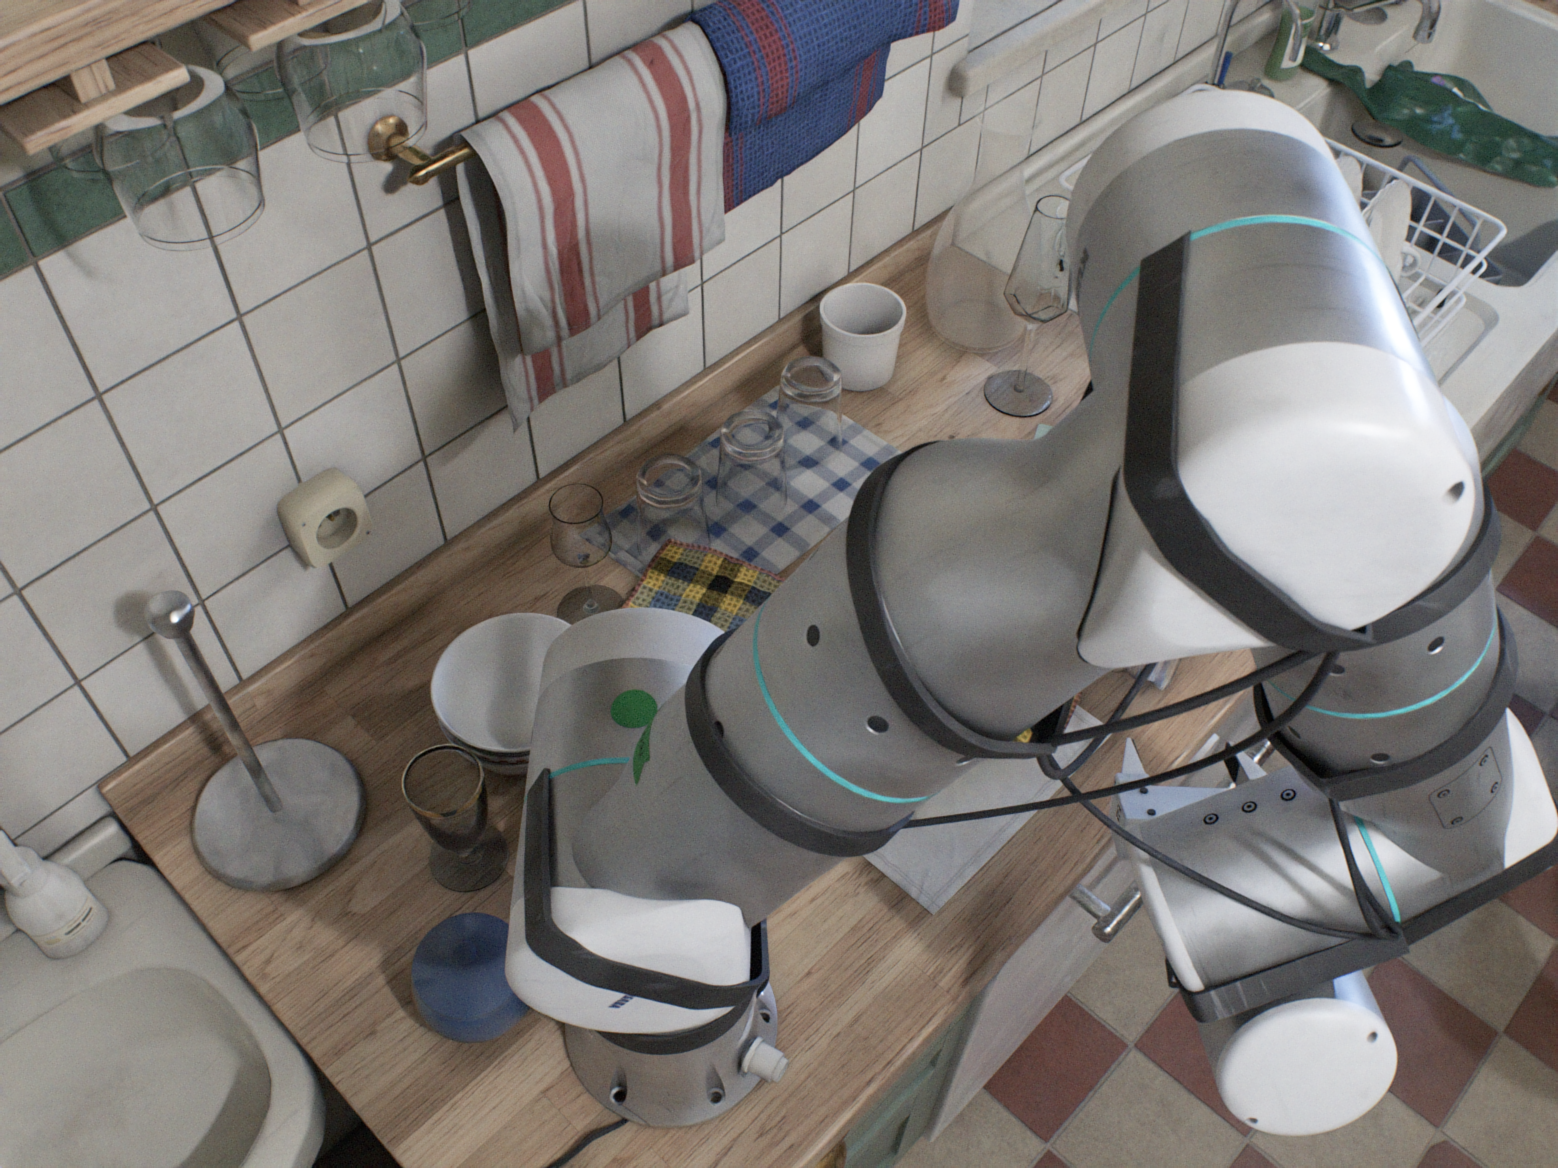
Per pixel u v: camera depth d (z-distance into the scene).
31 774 1.026
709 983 0.621
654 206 1.046
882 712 0.470
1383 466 0.344
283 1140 0.989
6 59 0.478
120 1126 1.105
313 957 1.039
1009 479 0.432
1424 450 0.343
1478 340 1.499
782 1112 0.961
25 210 0.771
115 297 0.848
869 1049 0.989
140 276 0.853
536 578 1.276
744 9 1.018
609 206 1.007
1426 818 0.600
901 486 0.457
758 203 1.288
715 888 0.569
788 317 1.441
